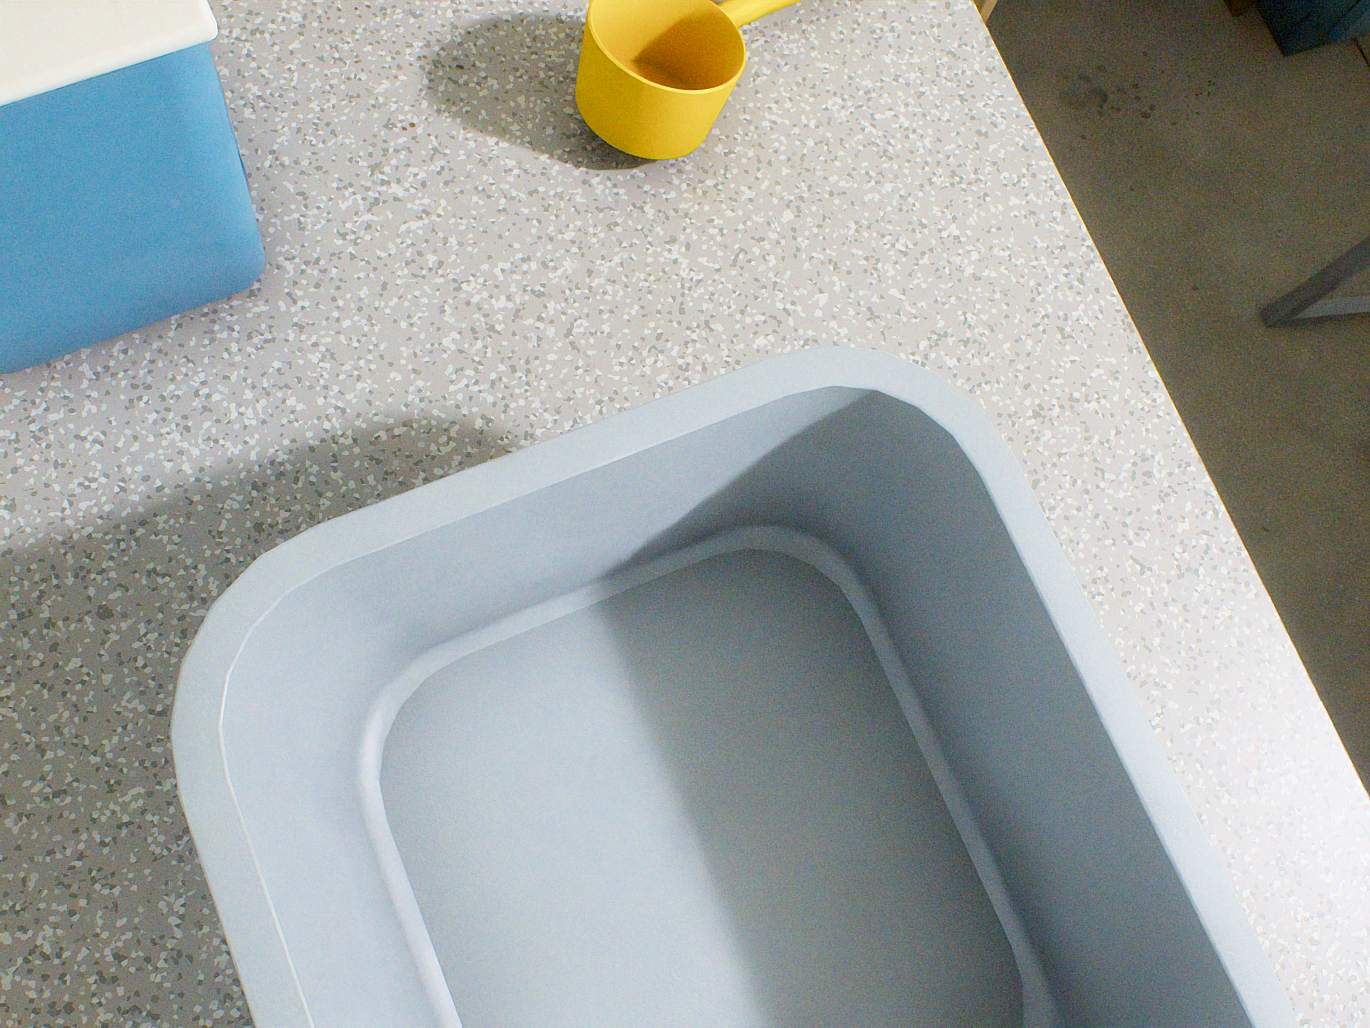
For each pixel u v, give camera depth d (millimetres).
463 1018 416
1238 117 1661
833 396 381
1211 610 492
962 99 542
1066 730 375
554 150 512
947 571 409
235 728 336
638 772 444
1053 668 370
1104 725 356
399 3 521
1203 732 478
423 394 477
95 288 419
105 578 445
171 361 469
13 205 351
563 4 531
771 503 453
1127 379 515
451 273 492
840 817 448
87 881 418
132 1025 408
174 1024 410
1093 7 1680
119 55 308
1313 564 1500
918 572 428
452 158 505
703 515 441
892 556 441
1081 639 361
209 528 454
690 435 368
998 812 433
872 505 432
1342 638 1479
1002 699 404
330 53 511
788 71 535
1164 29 1685
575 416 482
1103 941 396
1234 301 1584
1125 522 498
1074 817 388
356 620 383
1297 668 490
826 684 461
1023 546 367
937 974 438
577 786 440
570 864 433
